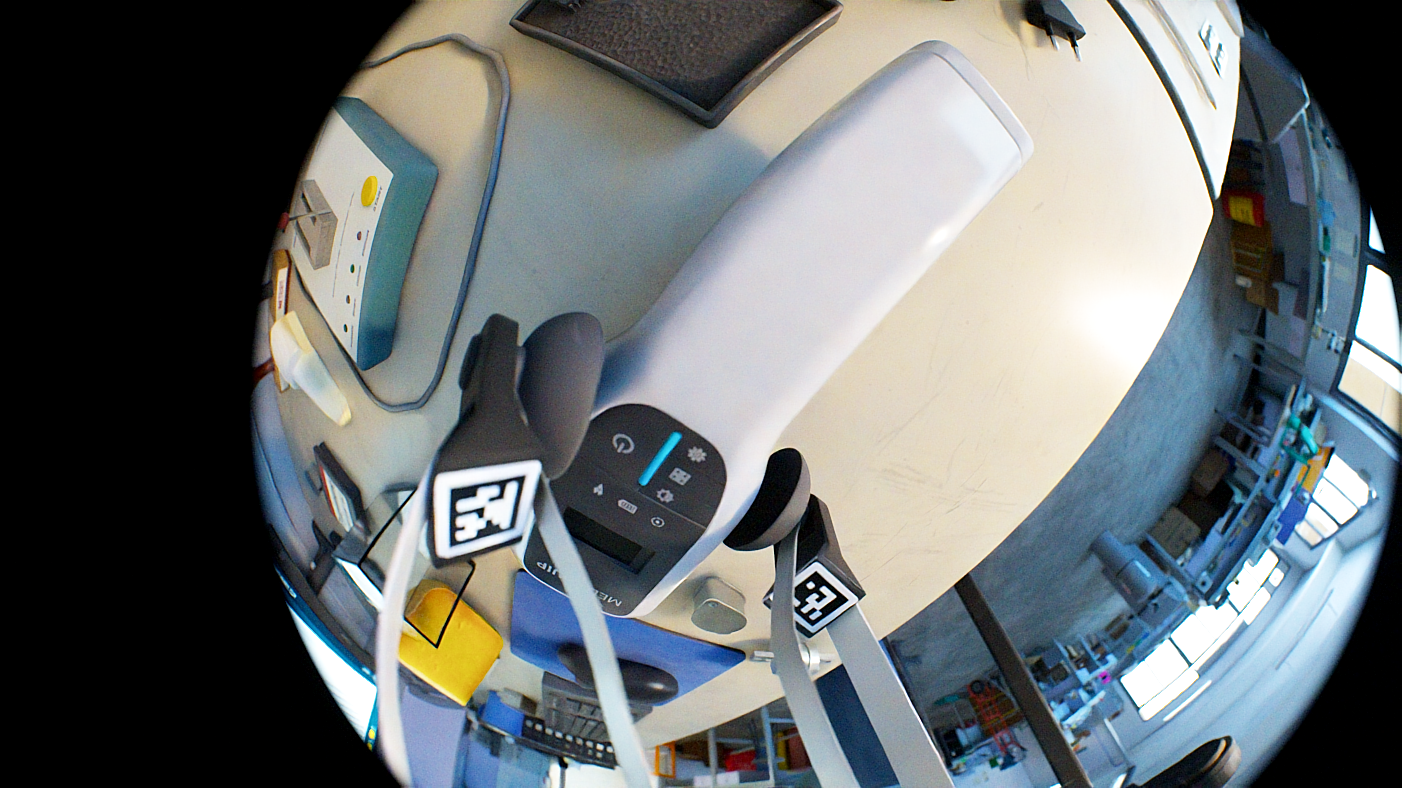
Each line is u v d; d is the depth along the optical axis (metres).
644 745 0.421
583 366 0.055
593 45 0.058
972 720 5.683
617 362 0.068
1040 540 1.642
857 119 0.054
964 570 0.229
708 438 0.076
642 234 0.103
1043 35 0.081
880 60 0.088
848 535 0.184
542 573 0.089
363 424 0.085
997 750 4.729
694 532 0.091
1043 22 0.072
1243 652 2.027
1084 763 3.406
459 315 0.091
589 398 0.055
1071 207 0.126
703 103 0.082
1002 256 0.132
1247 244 0.933
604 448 0.074
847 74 0.089
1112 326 0.161
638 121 0.084
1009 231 0.127
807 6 0.068
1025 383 0.163
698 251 0.063
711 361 0.069
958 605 1.755
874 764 0.527
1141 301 0.159
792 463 0.121
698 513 0.088
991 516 0.205
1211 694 1.940
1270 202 0.717
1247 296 1.313
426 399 0.097
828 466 0.160
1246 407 2.091
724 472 0.082
